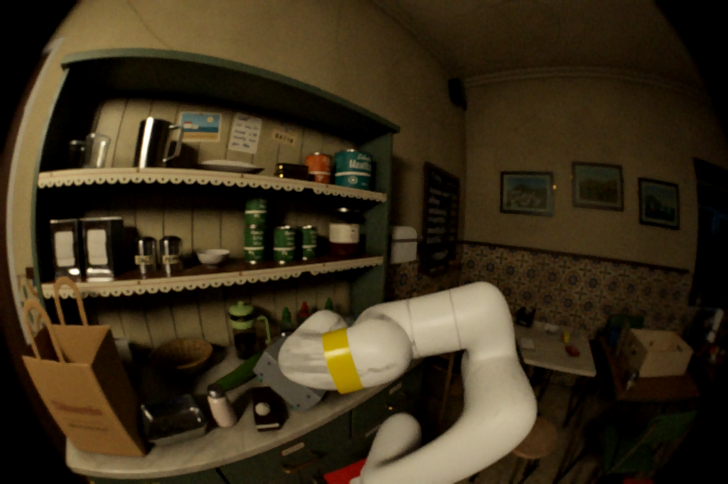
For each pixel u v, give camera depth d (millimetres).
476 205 2026
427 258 1587
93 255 275
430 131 1526
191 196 562
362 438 583
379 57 1081
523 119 1602
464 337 230
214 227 629
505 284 1844
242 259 687
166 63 290
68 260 211
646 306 836
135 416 207
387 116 1182
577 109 1206
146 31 277
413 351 248
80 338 179
